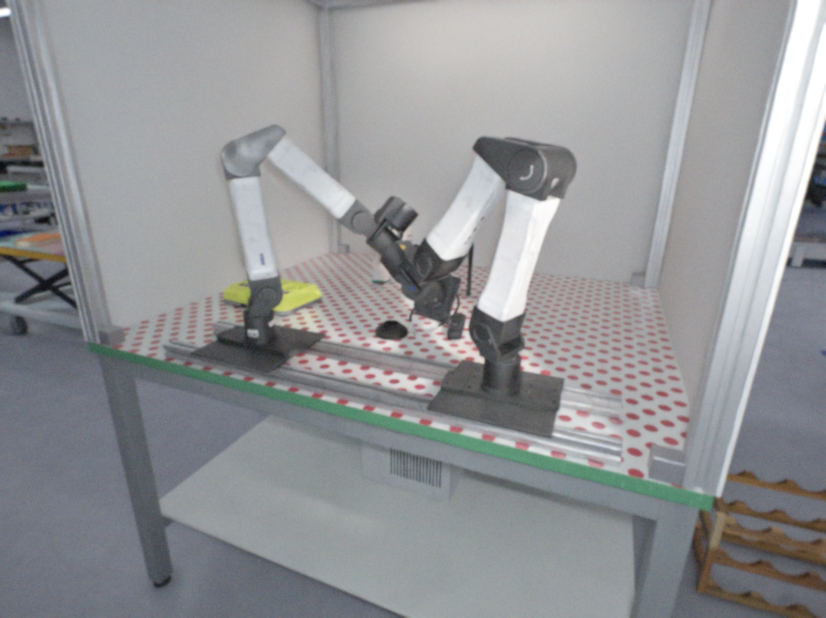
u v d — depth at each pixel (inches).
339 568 43.64
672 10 52.25
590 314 50.48
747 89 29.59
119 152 42.84
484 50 61.01
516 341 31.34
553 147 25.59
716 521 48.65
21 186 128.86
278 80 61.08
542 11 57.18
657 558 27.03
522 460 28.19
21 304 119.45
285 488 53.70
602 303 54.06
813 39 18.03
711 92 41.85
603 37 55.51
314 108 69.00
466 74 62.74
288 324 46.86
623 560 44.78
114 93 41.70
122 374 43.68
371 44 66.56
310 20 65.46
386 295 56.17
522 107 61.22
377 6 64.69
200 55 49.50
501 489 53.88
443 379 32.33
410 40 64.29
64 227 38.88
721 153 34.32
